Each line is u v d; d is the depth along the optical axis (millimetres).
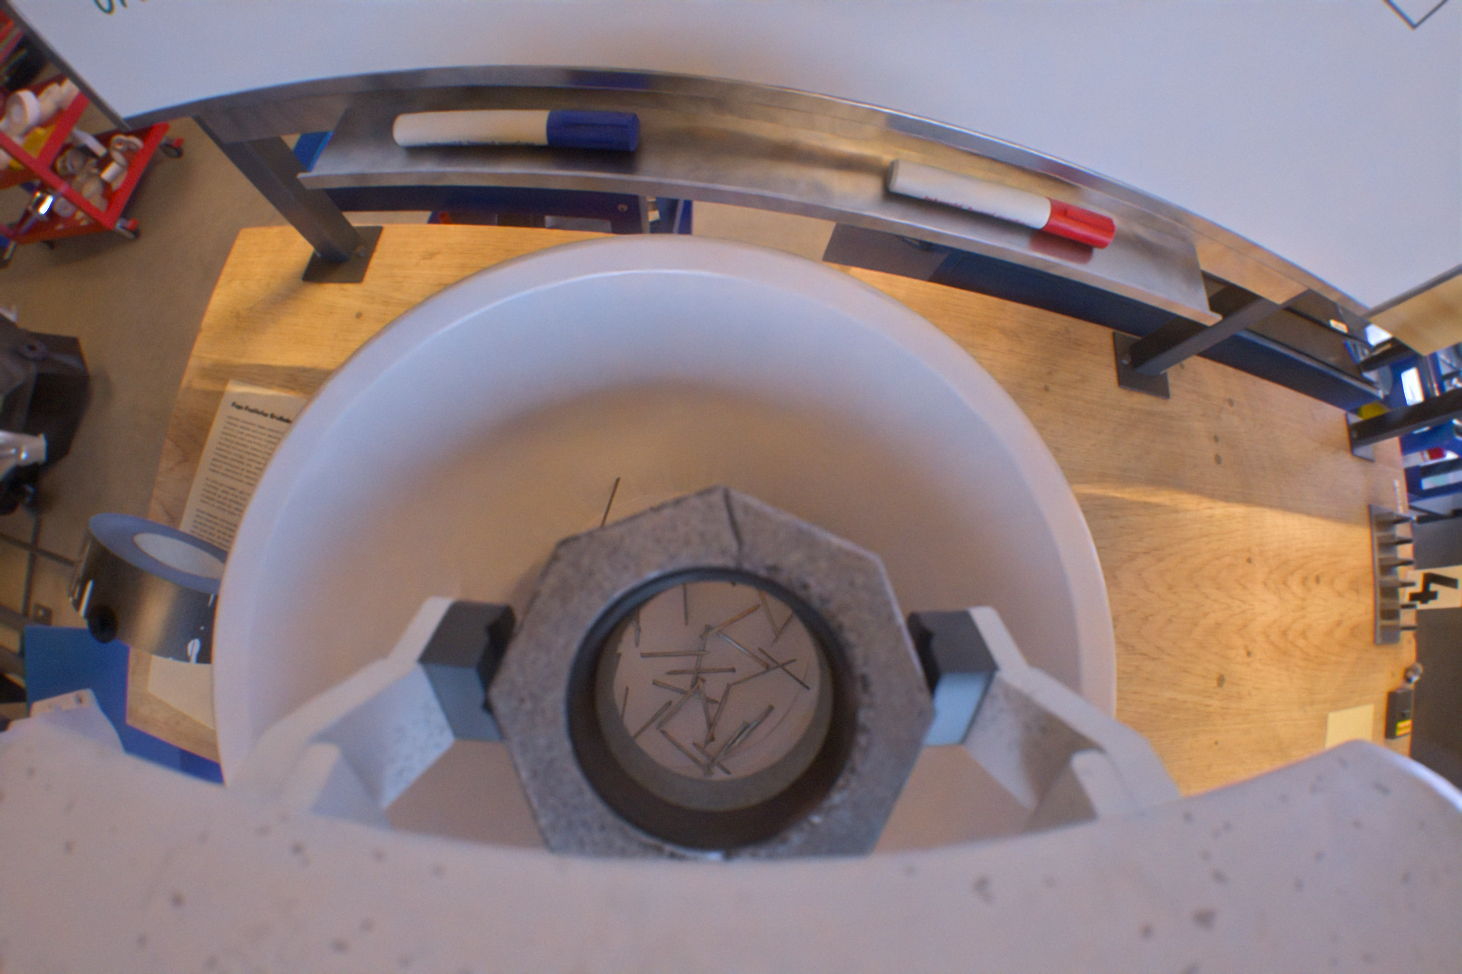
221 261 1277
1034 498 160
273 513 131
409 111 242
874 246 826
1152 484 461
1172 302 267
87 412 1122
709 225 1467
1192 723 421
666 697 376
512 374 189
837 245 1134
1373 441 507
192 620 248
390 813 166
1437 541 1704
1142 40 164
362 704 62
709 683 381
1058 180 268
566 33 201
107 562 212
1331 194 200
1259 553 466
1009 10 170
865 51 204
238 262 399
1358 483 513
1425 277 221
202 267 1265
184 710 320
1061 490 156
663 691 376
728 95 236
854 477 257
